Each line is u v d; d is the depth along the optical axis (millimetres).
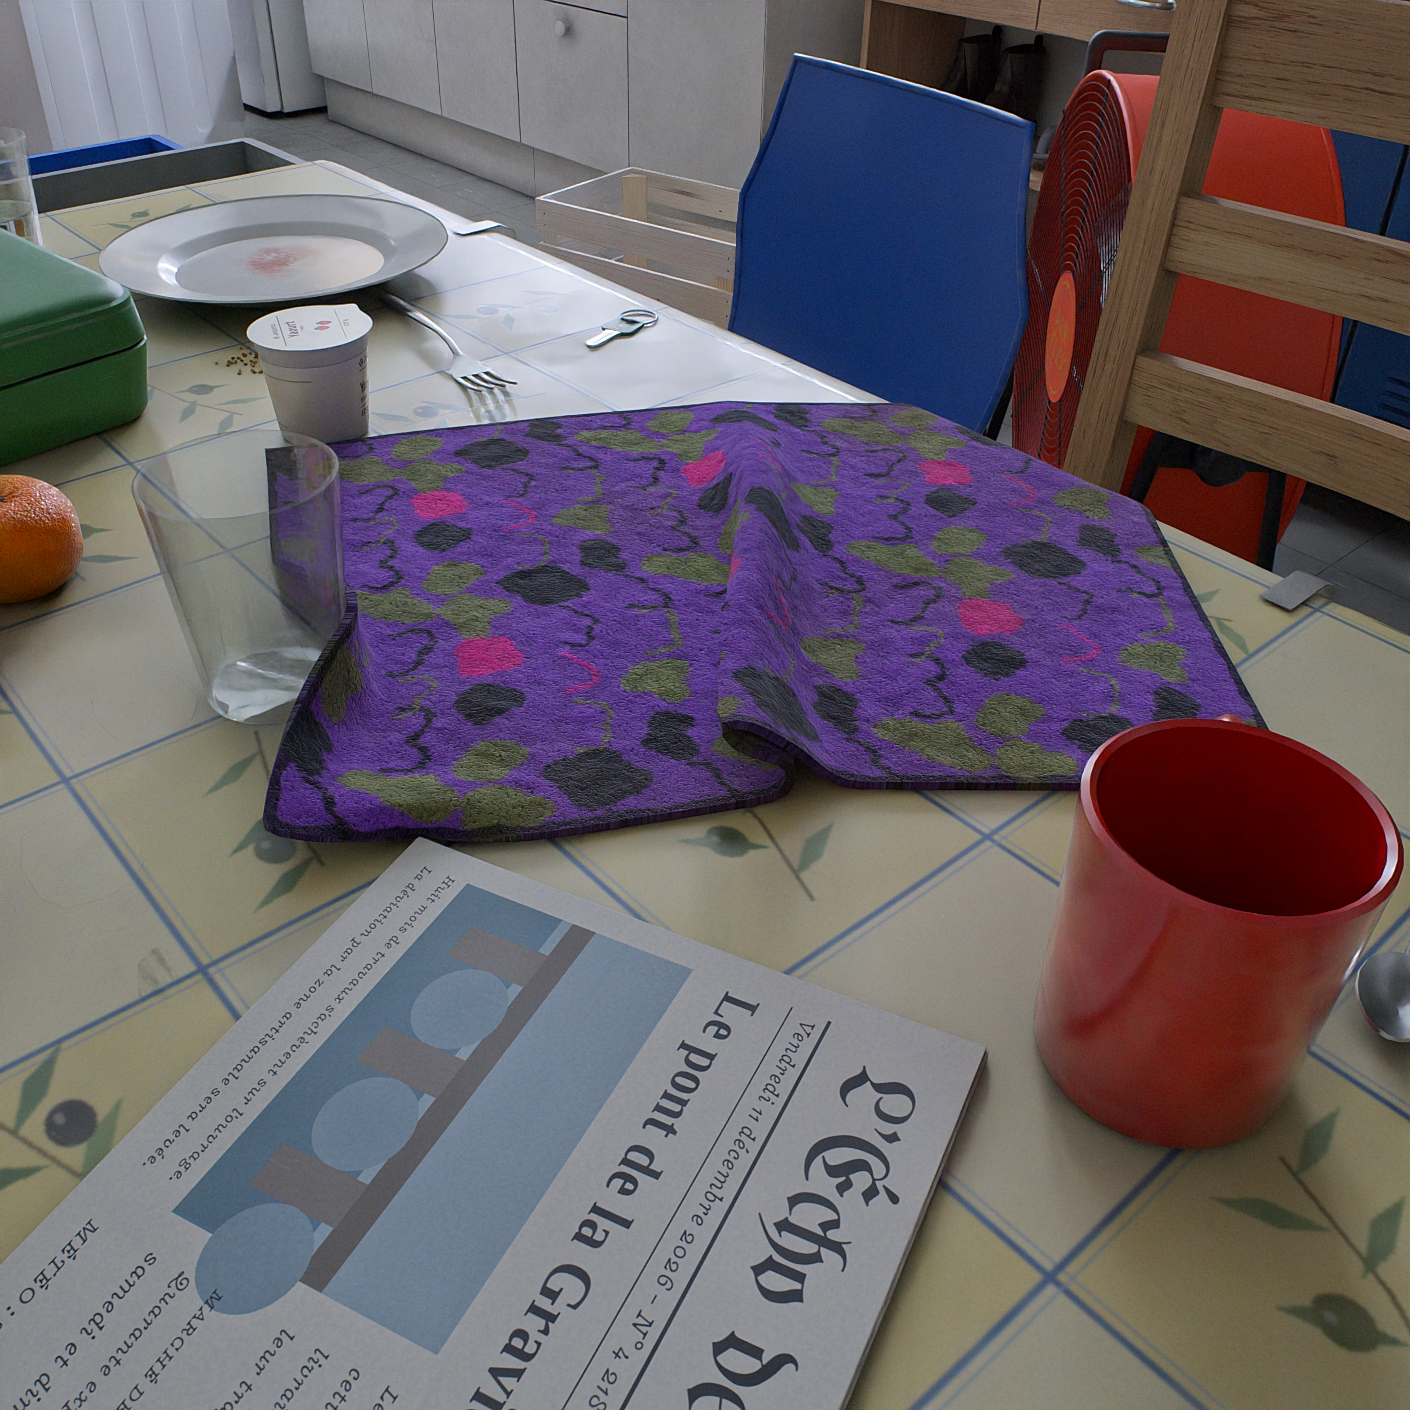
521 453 700
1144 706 531
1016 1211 352
